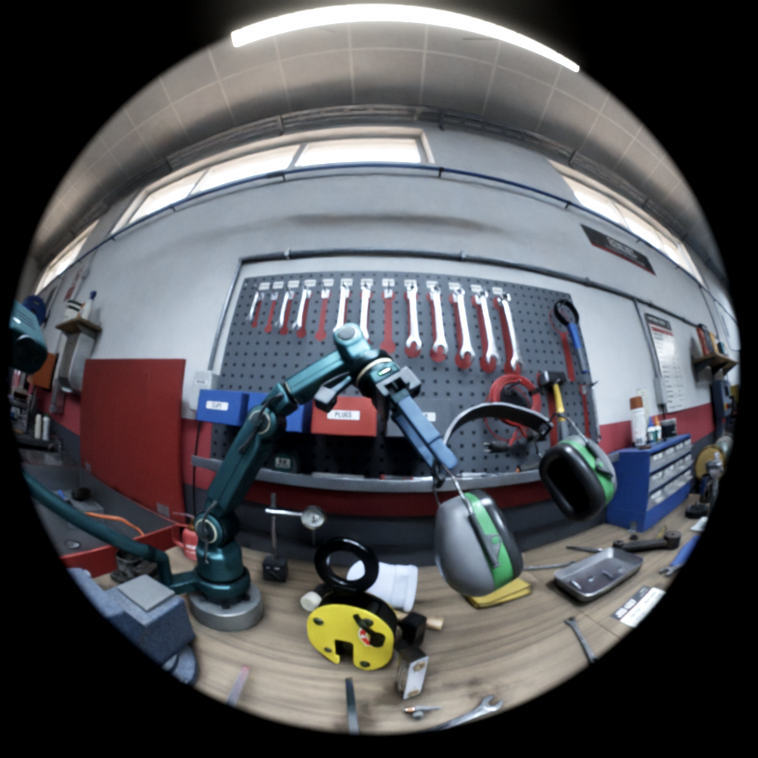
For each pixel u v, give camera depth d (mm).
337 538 271
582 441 211
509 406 294
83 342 711
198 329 785
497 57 608
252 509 609
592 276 846
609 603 165
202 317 800
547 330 721
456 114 1170
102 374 634
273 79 912
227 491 308
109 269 981
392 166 987
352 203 954
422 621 243
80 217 1362
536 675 94
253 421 336
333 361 390
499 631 226
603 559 308
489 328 678
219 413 508
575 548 428
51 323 926
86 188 1027
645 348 735
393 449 628
